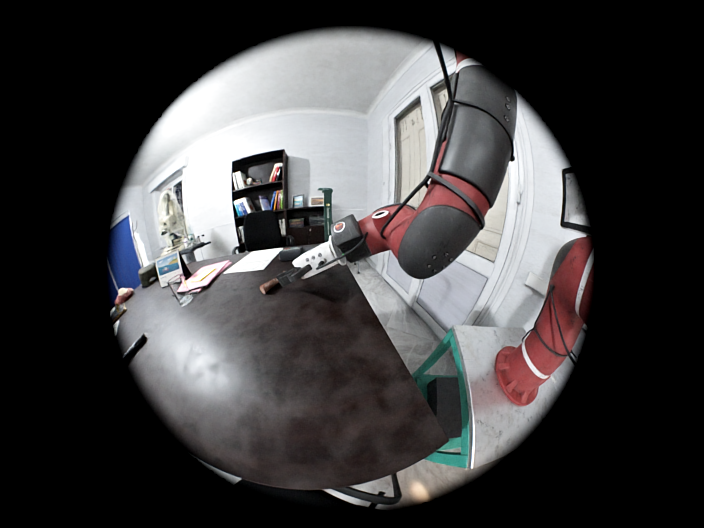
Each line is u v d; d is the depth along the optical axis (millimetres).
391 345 171
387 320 1139
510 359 121
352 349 167
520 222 254
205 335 132
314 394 104
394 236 165
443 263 122
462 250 107
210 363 93
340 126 1402
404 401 93
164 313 114
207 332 139
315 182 1814
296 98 751
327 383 118
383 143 1228
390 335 977
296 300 267
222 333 151
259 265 444
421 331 981
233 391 76
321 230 1909
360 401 98
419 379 455
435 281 949
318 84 551
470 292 624
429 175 84
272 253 584
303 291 300
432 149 626
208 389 59
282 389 102
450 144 61
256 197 1610
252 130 1003
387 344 173
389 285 1705
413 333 972
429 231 107
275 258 517
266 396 88
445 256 114
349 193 2037
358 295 291
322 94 765
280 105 808
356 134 1533
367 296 1493
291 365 135
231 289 282
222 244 1732
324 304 260
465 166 60
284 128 1189
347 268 426
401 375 125
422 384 426
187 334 112
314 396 101
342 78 478
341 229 221
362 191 2070
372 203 1972
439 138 61
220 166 1104
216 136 734
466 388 144
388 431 63
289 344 166
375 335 190
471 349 225
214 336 139
